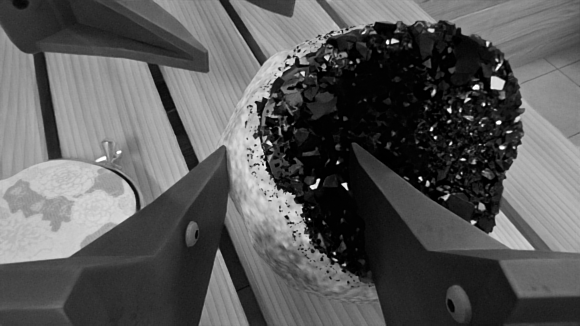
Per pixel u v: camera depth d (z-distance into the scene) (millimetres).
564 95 1588
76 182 240
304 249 111
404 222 83
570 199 275
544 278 50
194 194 95
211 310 231
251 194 115
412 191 95
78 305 51
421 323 80
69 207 228
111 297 60
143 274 70
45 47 159
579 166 291
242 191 119
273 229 115
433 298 73
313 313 230
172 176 285
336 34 119
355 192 117
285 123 108
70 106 325
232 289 240
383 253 98
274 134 108
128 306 65
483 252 66
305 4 409
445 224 82
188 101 328
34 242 215
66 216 224
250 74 347
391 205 89
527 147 301
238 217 266
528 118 318
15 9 143
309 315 230
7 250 214
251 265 247
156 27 127
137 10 126
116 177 251
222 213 117
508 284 50
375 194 100
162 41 139
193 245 94
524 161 294
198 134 308
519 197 276
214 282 241
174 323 86
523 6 1343
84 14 157
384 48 117
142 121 315
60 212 226
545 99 1575
